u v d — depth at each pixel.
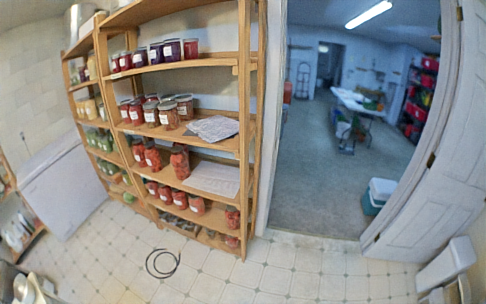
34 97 0.827
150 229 1.351
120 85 1.021
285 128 3.270
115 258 1.013
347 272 0.973
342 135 2.710
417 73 2.470
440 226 0.580
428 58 1.853
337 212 1.534
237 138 0.665
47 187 0.809
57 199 0.913
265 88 0.741
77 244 0.986
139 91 0.938
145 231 1.323
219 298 0.887
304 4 2.264
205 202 1.138
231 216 0.882
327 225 1.413
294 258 1.161
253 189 1.010
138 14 0.534
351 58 4.168
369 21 2.178
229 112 0.858
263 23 0.558
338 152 2.526
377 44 3.575
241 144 0.590
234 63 0.451
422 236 0.701
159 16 0.661
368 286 0.812
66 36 0.567
